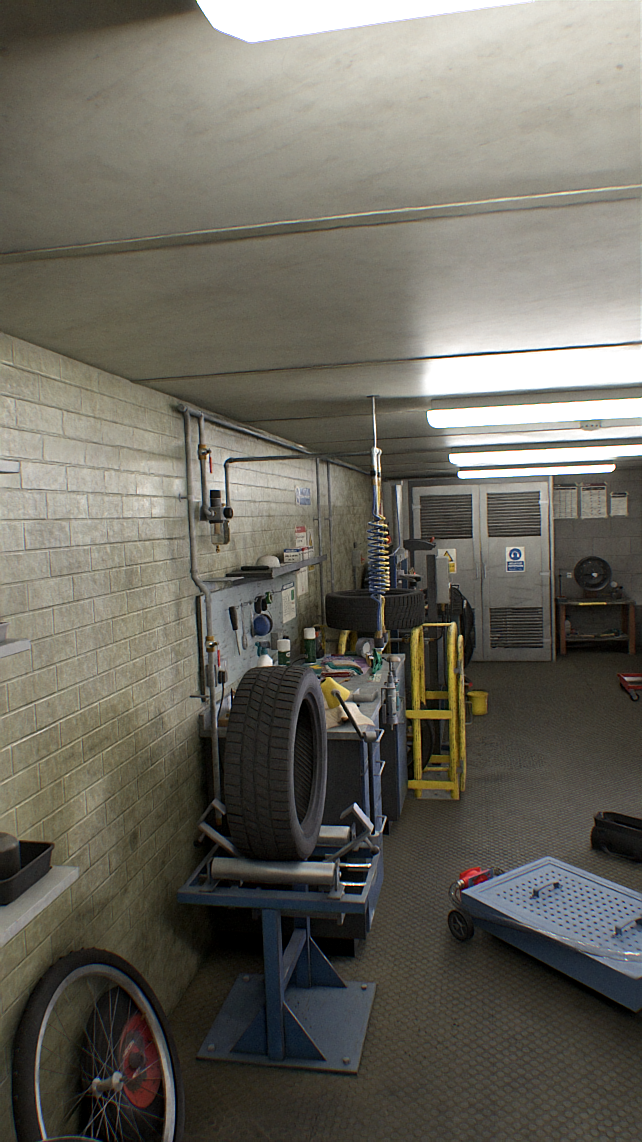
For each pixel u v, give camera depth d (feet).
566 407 10.341
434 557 17.542
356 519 23.927
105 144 3.197
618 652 31.084
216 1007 9.216
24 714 6.372
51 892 4.668
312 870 8.135
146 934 8.530
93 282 5.018
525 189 3.809
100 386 7.808
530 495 29.396
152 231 4.183
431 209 3.991
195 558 9.848
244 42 2.544
